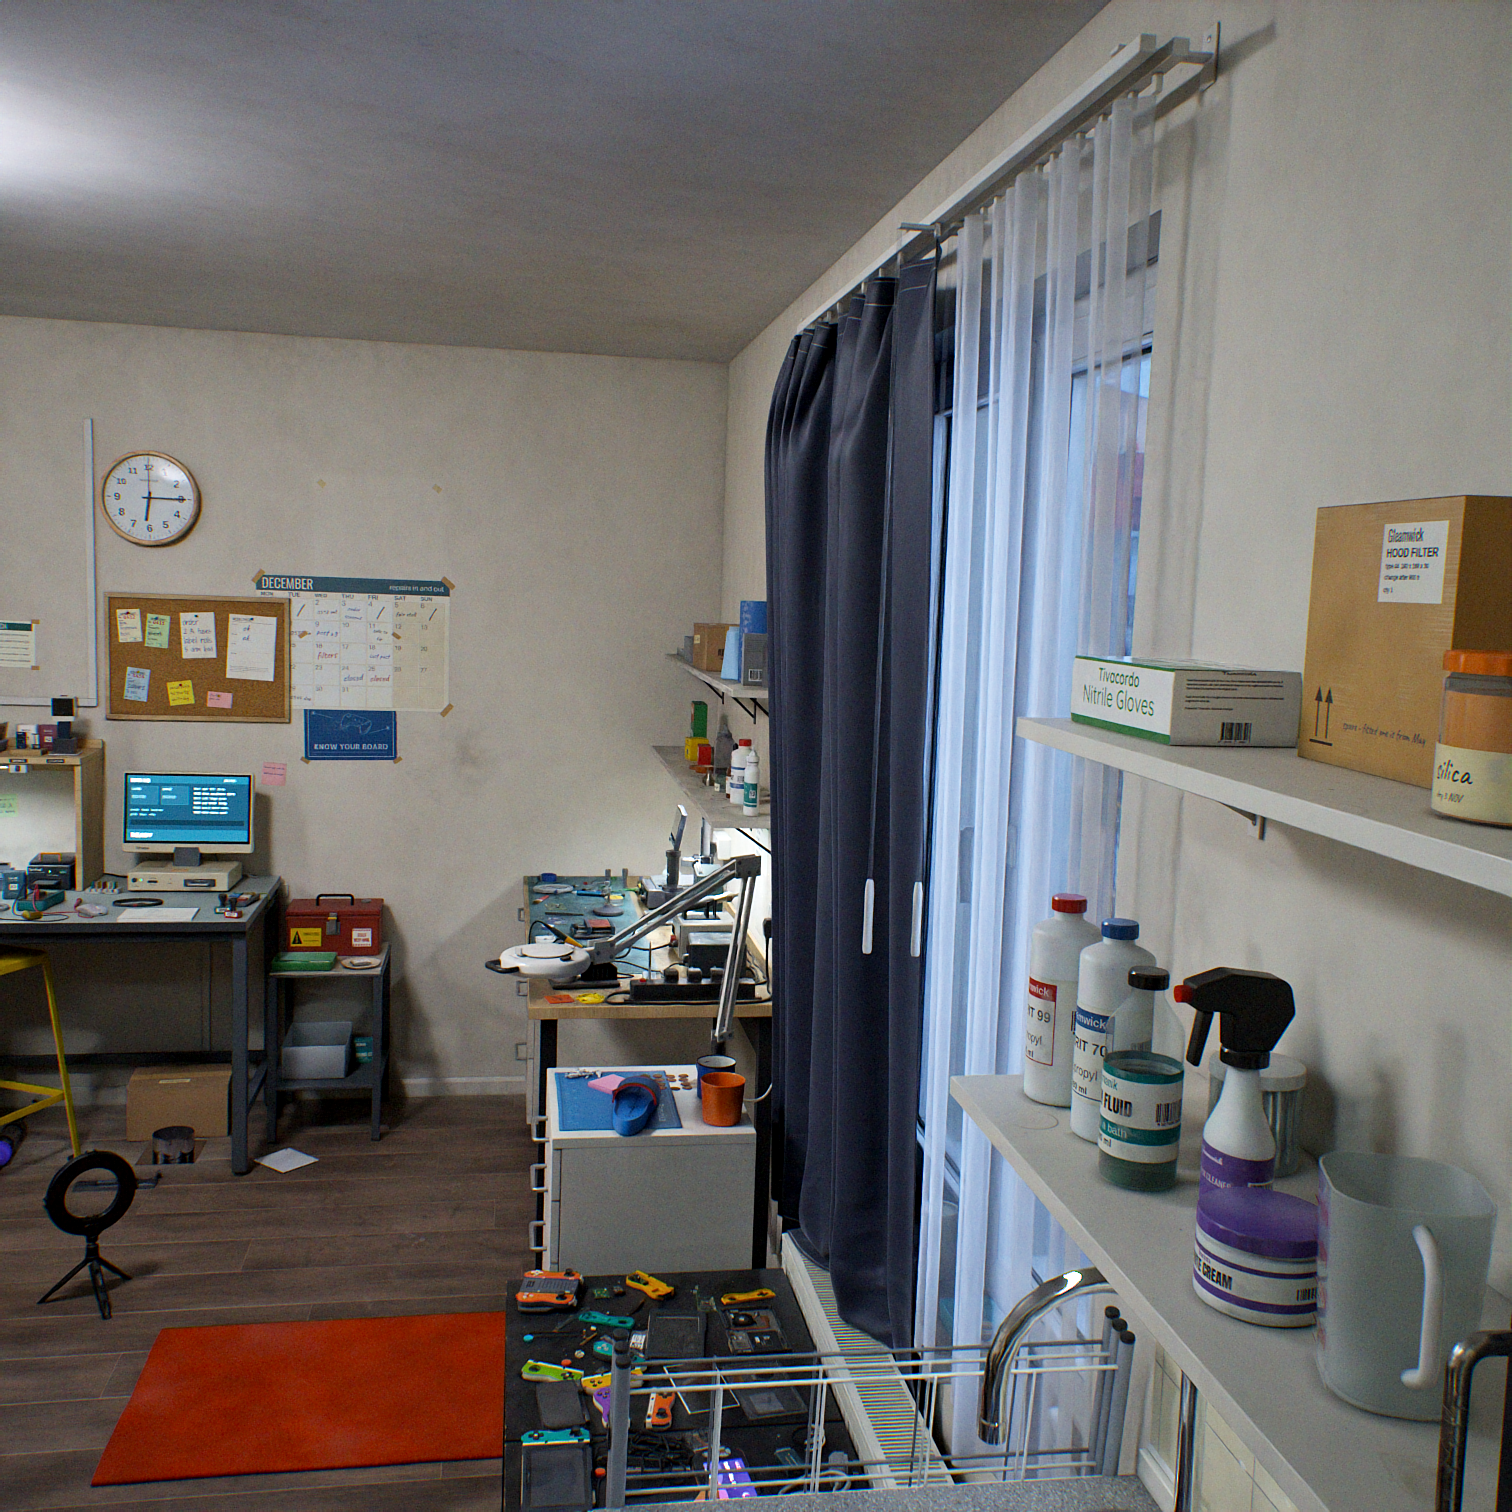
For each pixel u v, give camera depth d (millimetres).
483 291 3987
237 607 4964
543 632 5143
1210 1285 1067
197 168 2858
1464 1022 1159
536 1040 4798
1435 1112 1194
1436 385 1208
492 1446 3171
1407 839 859
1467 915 1157
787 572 3049
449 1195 4437
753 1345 2722
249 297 4230
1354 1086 1305
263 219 3257
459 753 5145
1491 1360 1015
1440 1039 1188
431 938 5205
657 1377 1588
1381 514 1117
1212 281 1595
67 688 4917
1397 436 1259
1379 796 1003
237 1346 3547
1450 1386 681
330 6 2001
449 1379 3431
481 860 5201
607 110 2393
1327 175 1376
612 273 3680
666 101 2336
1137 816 1756
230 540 4944
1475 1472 885
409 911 5181
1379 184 1294
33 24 2126
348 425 4961
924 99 2282
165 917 4395
